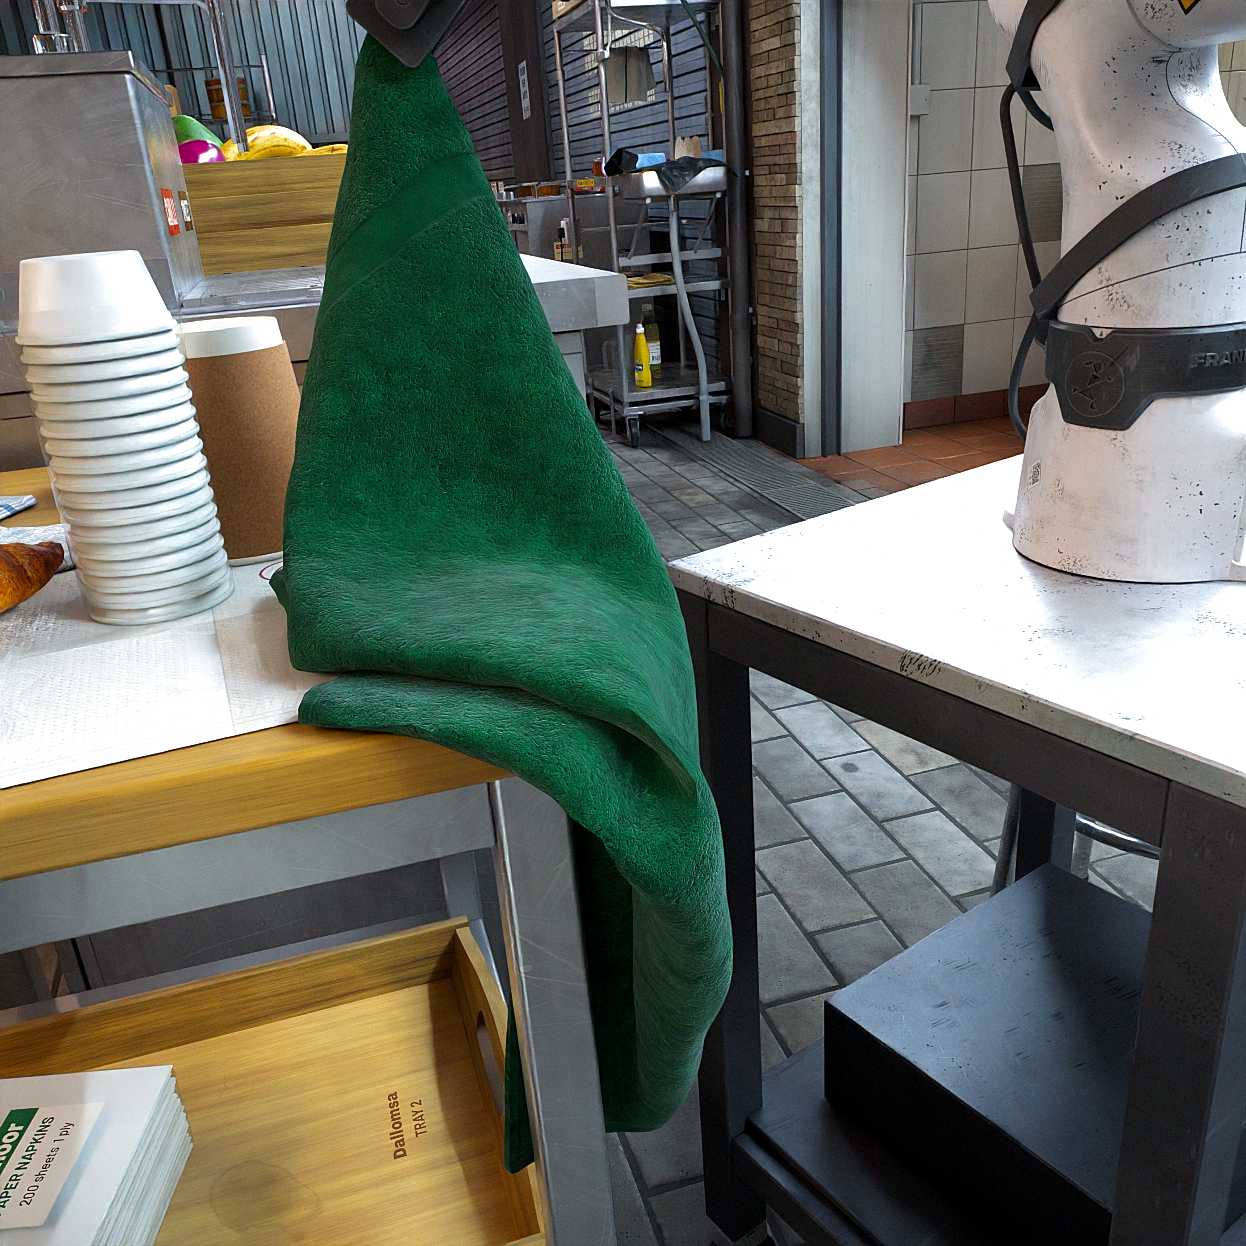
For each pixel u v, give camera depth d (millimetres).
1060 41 603
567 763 351
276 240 1275
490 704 366
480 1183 718
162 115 1016
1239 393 612
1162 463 621
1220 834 457
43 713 399
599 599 435
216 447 530
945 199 3762
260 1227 699
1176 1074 509
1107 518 641
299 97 5582
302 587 404
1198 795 461
